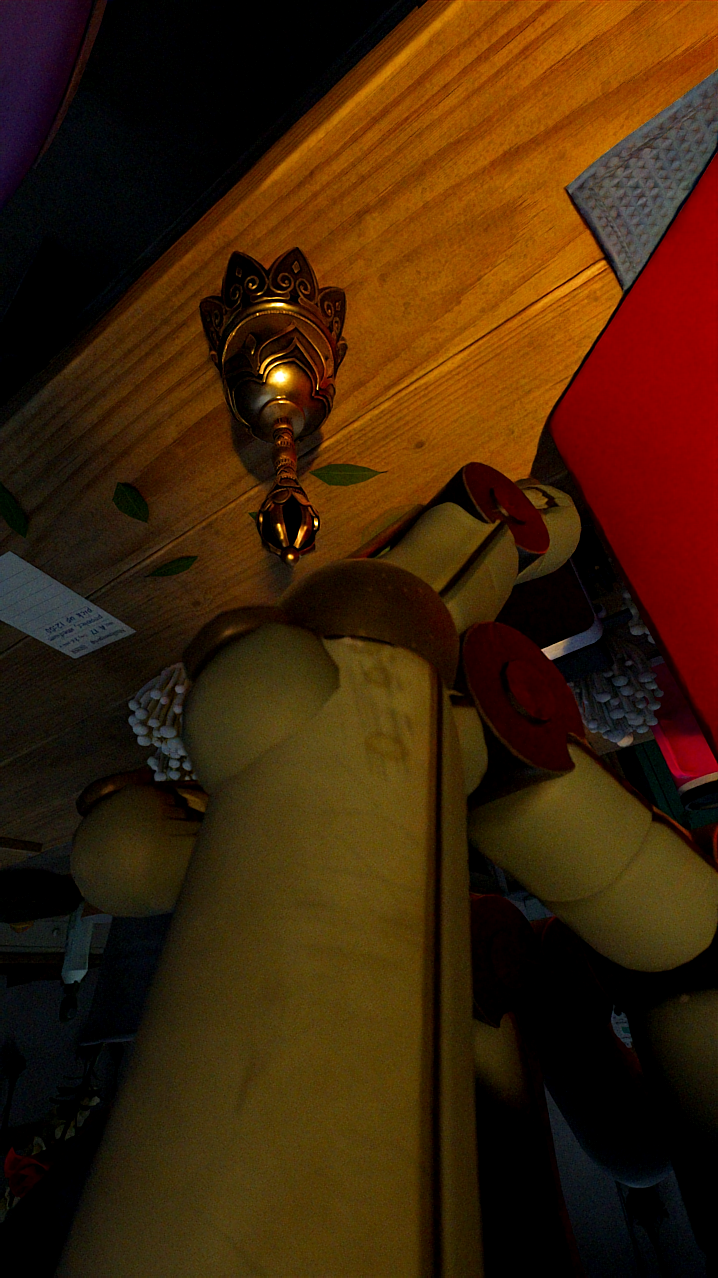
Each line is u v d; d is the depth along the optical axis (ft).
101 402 1.183
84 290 3.656
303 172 0.903
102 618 1.765
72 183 3.202
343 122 0.858
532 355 1.205
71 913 4.616
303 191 0.924
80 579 1.614
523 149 0.910
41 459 1.279
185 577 1.657
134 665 2.005
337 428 1.299
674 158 0.938
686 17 0.806
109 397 1.176
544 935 0.285
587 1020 0.271
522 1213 0.207
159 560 1.587
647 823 0.170
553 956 0.281
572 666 1.615
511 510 0.241
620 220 1.004
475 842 0.182
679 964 0.174
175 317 1.061
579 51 0.823
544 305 1.120
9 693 2.064
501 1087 0.228
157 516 1.454
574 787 0.165
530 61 0.826
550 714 0.170
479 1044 0.236
